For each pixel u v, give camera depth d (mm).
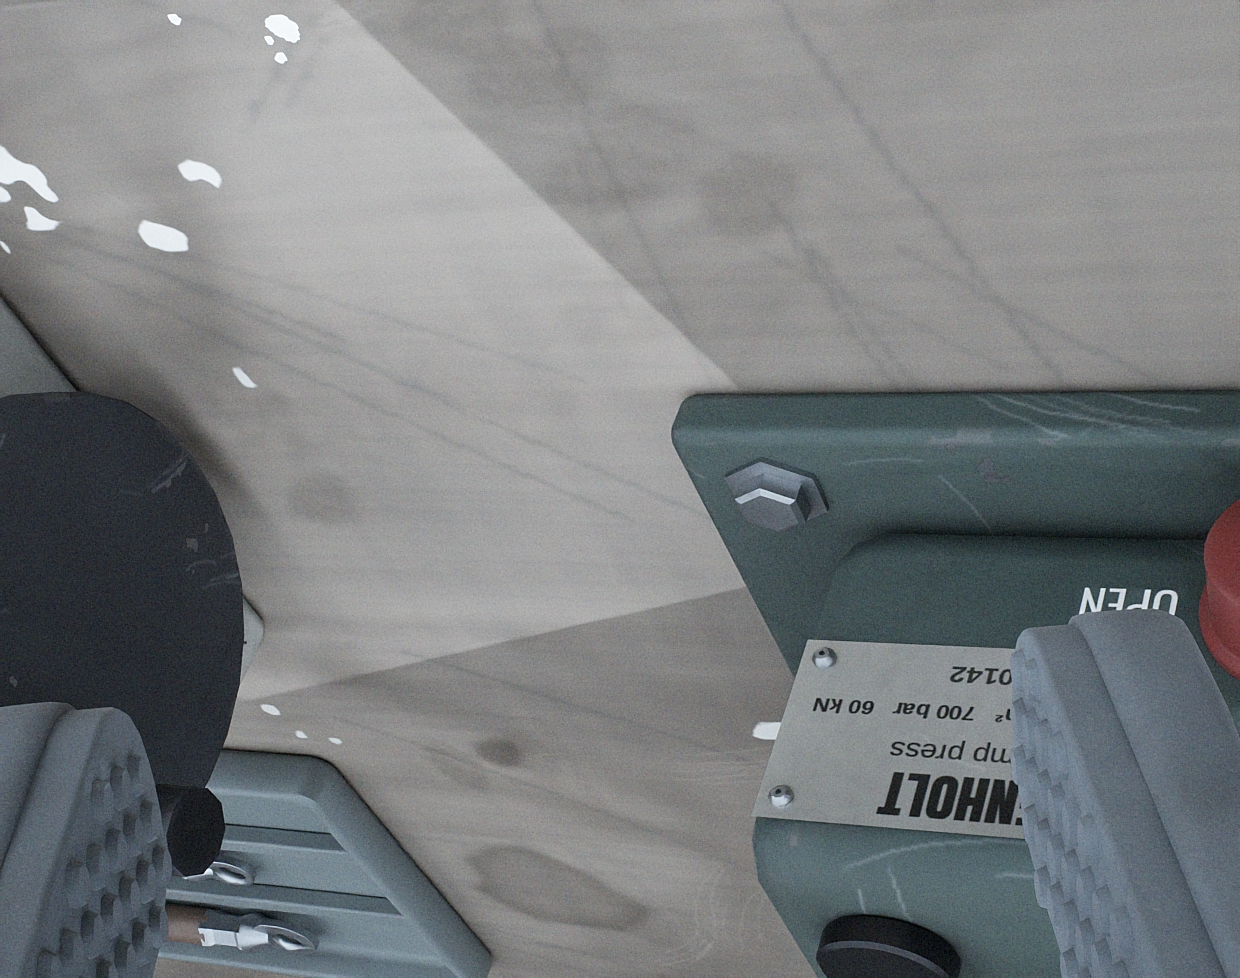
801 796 340
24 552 390
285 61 344
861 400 367
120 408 413
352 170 361
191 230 387
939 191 327
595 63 325
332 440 430
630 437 400
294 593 485
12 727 140
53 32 354
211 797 367
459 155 351
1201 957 113
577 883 568
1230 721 132
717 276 357
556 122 338
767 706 466
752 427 371
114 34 351
